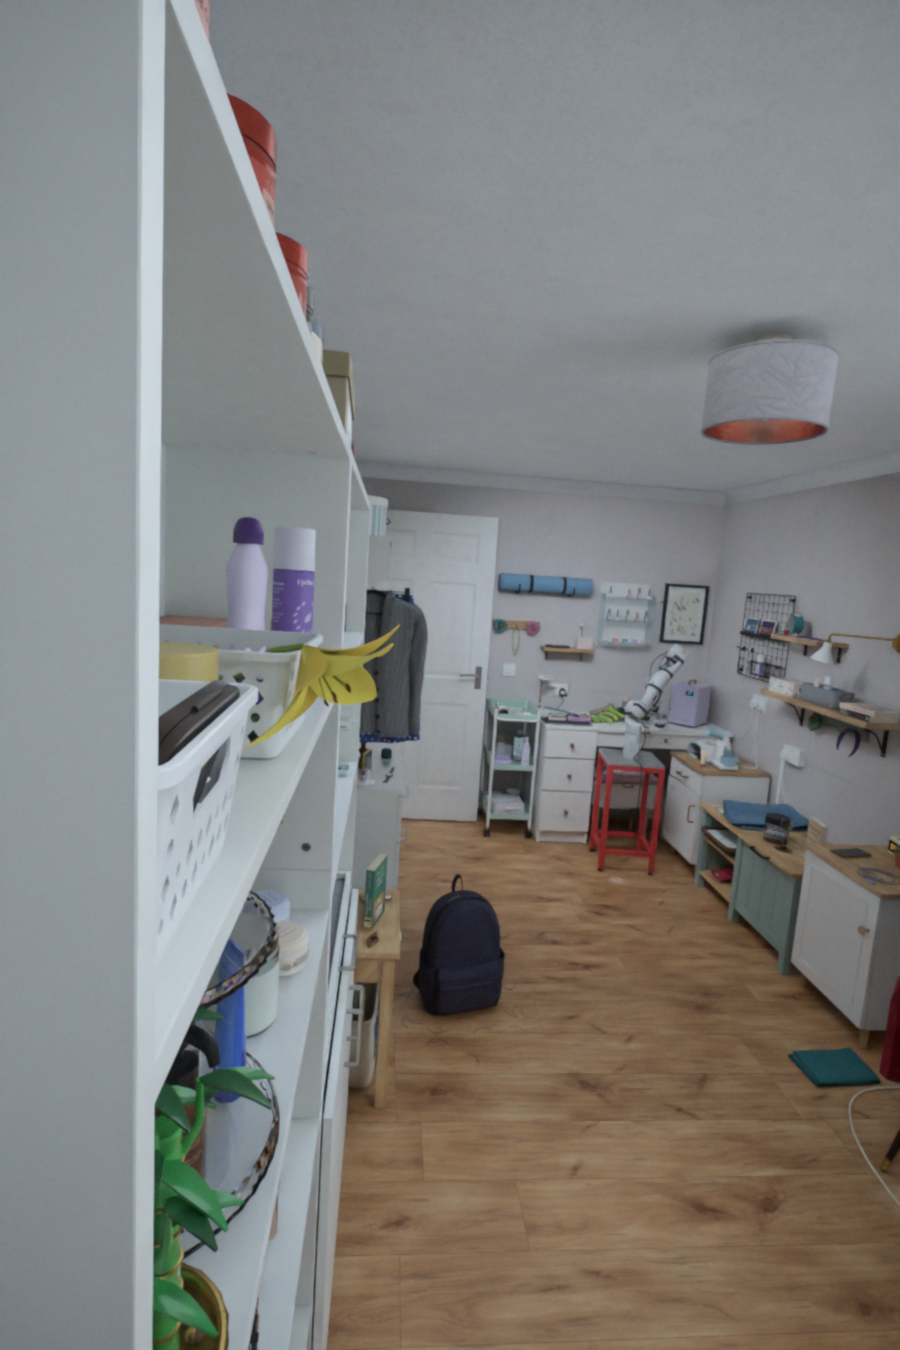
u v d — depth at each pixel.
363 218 1.264
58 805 0.187
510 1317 1.493
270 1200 0.549
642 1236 1.699
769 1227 1.746
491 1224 1.704
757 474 3.685
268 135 0.347
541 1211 1.748
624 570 4.497
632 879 3.764
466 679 4.335
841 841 3.190
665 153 1.017
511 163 1.067
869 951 2.405
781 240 1.243
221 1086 0.378
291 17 0.810
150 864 0.201
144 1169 0.211
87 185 0.167
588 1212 1.754
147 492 0.182
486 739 4.579
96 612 0.181
